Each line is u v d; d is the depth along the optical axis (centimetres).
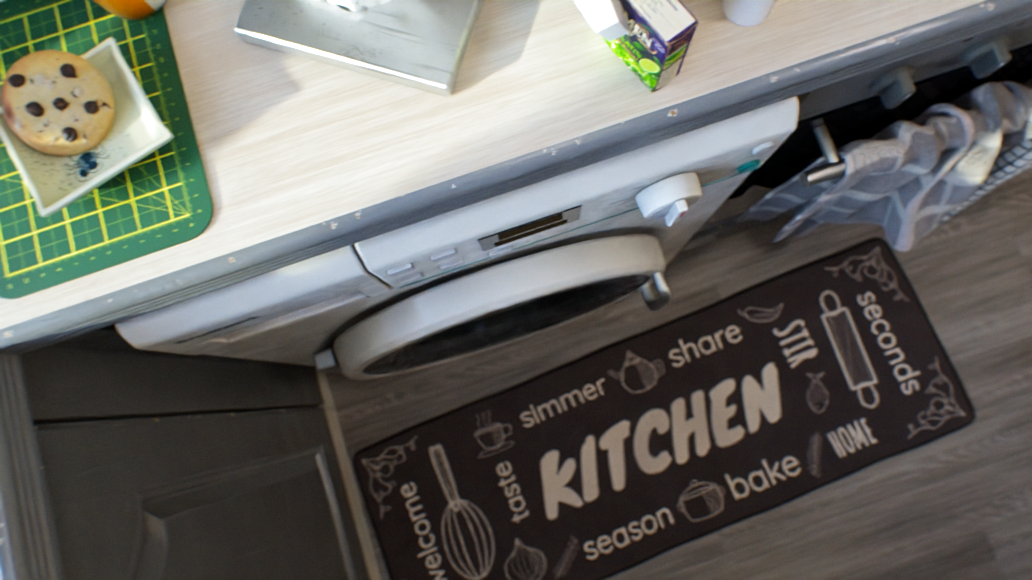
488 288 70.1
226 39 52.4
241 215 49.7
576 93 50.1
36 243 49.8
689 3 51.0
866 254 136.6
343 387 137.8
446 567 129.9
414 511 132.0
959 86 74.7
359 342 76.5
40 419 54.6
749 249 138.8
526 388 135.0
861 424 130.8
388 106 50.7
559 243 78.4
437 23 49.7
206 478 76.0
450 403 136.1
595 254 73.7
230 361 90.0
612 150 51.6
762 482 129.6
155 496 66.5
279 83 51.5
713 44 50.3
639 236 79.7
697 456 131.4
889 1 50.2
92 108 48.8
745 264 138.3
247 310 56.9
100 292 49.1
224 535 75.7
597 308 106.7
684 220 83.8
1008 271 135.4
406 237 55.5
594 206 60.7
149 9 51.5
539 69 50.6
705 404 133.1
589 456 132.4
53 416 55.9
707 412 132.8
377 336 74.3
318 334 77.9
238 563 76.6
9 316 49.1
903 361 132.6
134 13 51.0
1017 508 127.3
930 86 70.6
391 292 69.0
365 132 50.4
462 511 131.7
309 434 110.7
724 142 56.6
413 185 49.4
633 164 55.9
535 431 133.7
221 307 55.9
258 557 81.5
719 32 50.4
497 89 50.5
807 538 128.1
